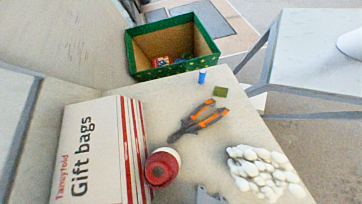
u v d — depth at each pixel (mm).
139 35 731
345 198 712
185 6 1801
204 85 268
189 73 289
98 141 159
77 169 148
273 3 1531
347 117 333
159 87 286
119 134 161
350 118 327
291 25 287
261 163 144
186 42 889
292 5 1461
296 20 291
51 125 174
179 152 218
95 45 373
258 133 211
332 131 863
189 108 251
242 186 136
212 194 185
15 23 186
